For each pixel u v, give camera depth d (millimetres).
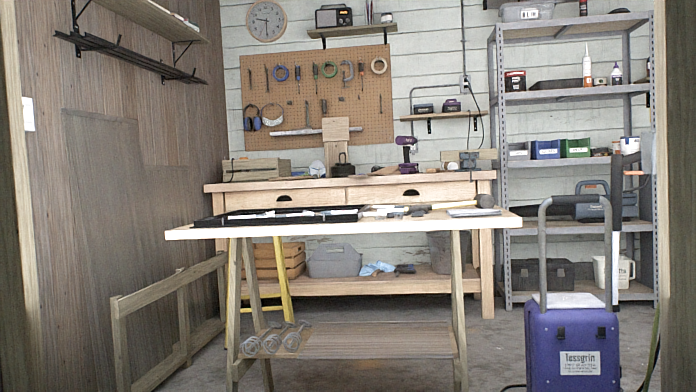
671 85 1422
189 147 3265
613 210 1791
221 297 3189
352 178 3232
